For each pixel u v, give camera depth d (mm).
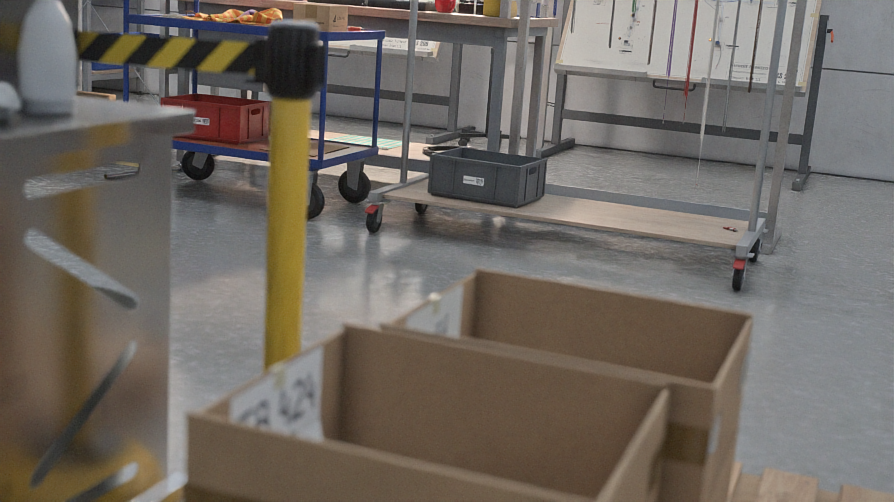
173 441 2394
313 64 1635
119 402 1727
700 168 6932
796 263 4503
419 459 1443
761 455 2541
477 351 1384
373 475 1055
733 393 1518
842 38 6873
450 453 1425
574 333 1737
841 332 3570
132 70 8692
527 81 7677
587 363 1357
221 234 4306
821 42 6474
